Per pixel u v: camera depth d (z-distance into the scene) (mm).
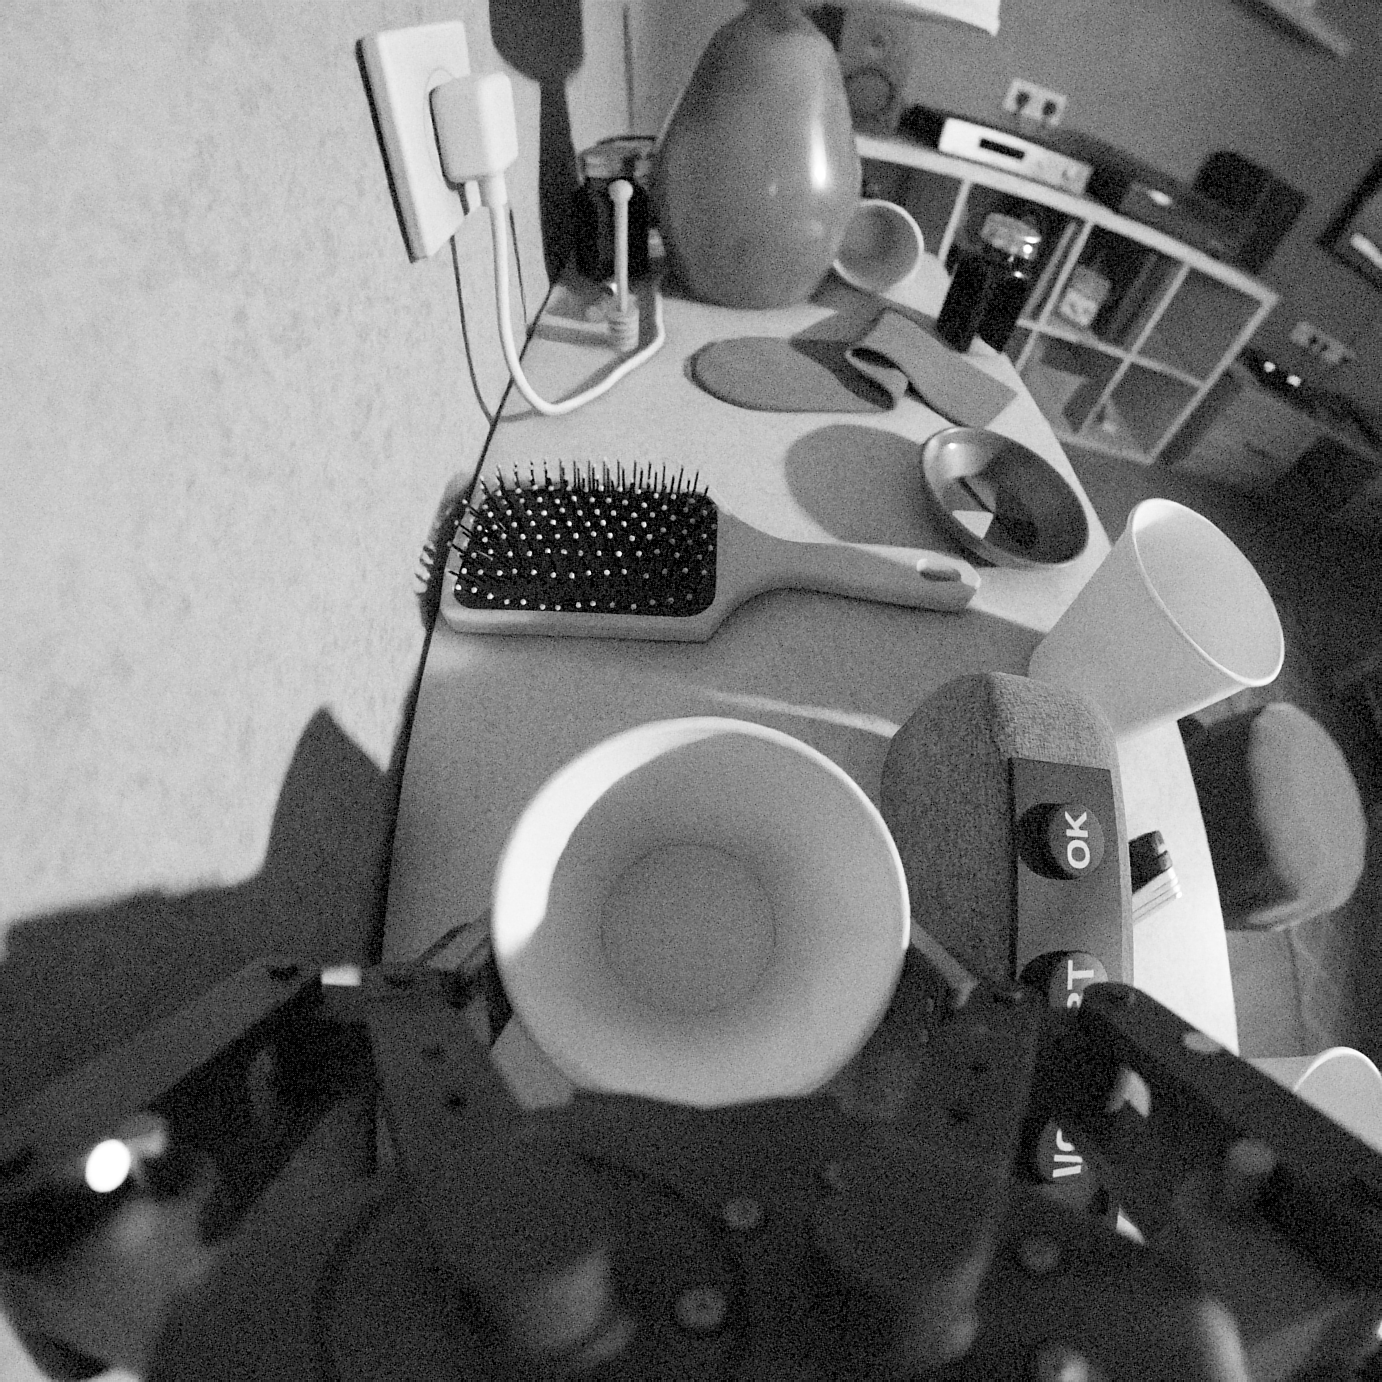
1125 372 1633
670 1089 93
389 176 131
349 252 124
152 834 80
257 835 115
